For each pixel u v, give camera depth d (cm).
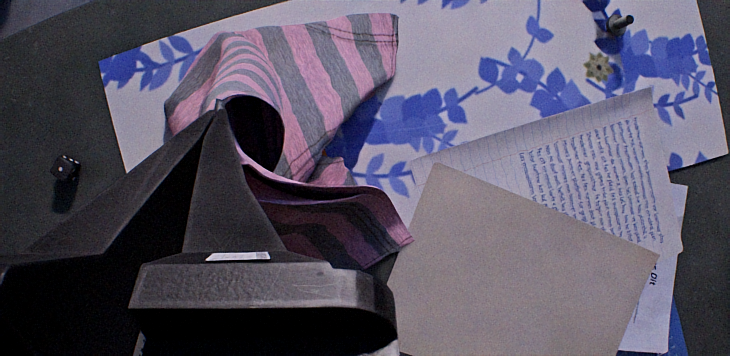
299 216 27.3
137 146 36.0
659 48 40.5
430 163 39.0
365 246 38.8
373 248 39.1
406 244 39.5
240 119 34.2
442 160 39.0
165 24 35.3
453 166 39.3
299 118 33.3
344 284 5.5
